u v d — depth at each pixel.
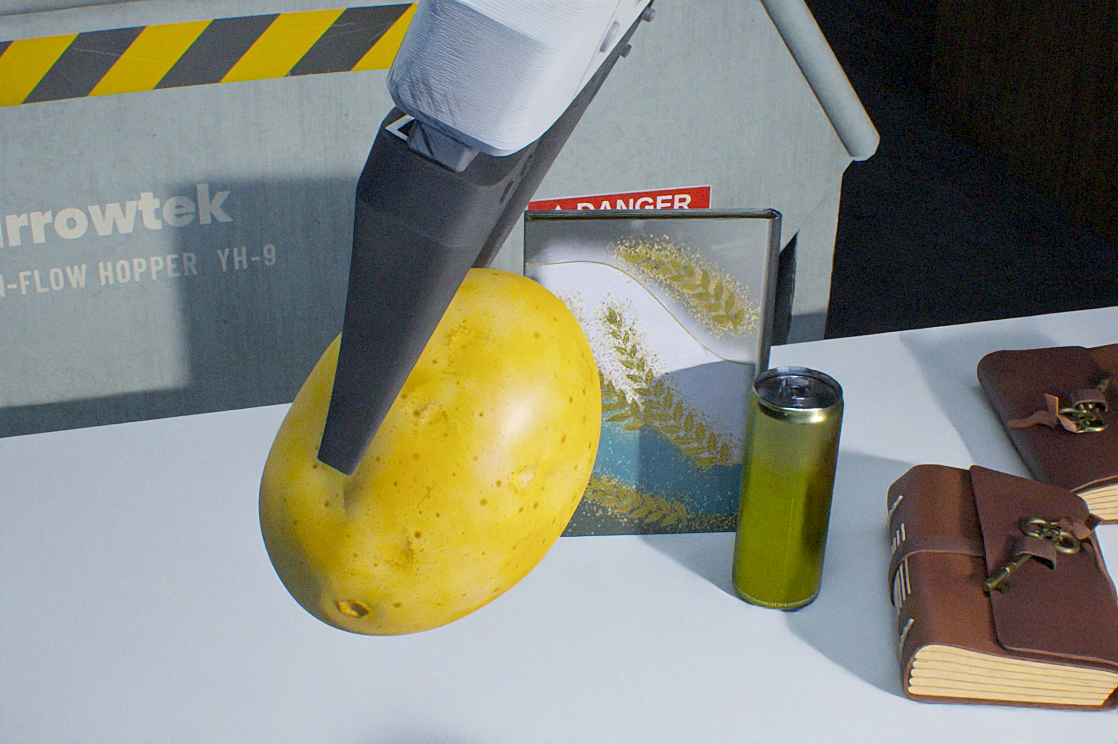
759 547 0.838
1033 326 1.188
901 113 3.926
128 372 1.181
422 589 0.320
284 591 0.867
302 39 1.091
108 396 1.186
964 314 2.848
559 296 0.841
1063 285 2.978
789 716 0.776
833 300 2.891
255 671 0.802
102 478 0.970
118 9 1.042
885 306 2.872
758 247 0.834
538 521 0.329
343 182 1.155
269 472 0.325
